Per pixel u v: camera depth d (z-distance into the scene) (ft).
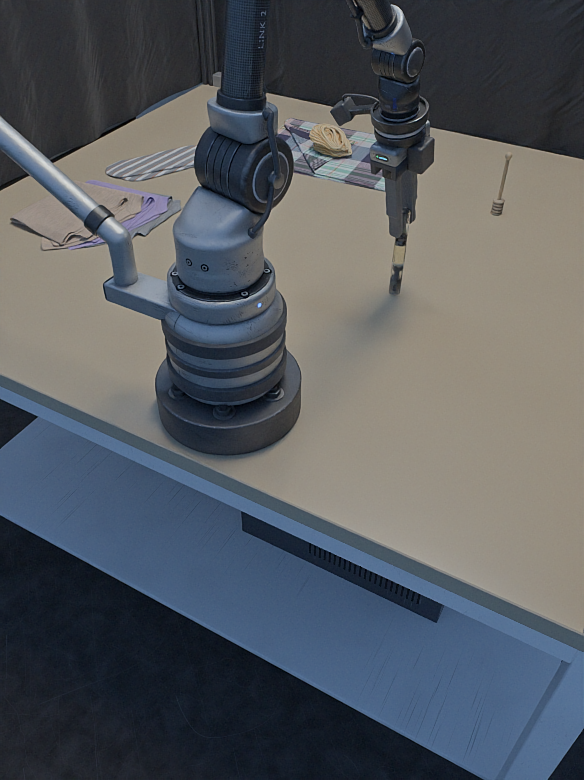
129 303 2.513
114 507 4.552
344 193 4.227
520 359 3.076
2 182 4.275
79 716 4.358
